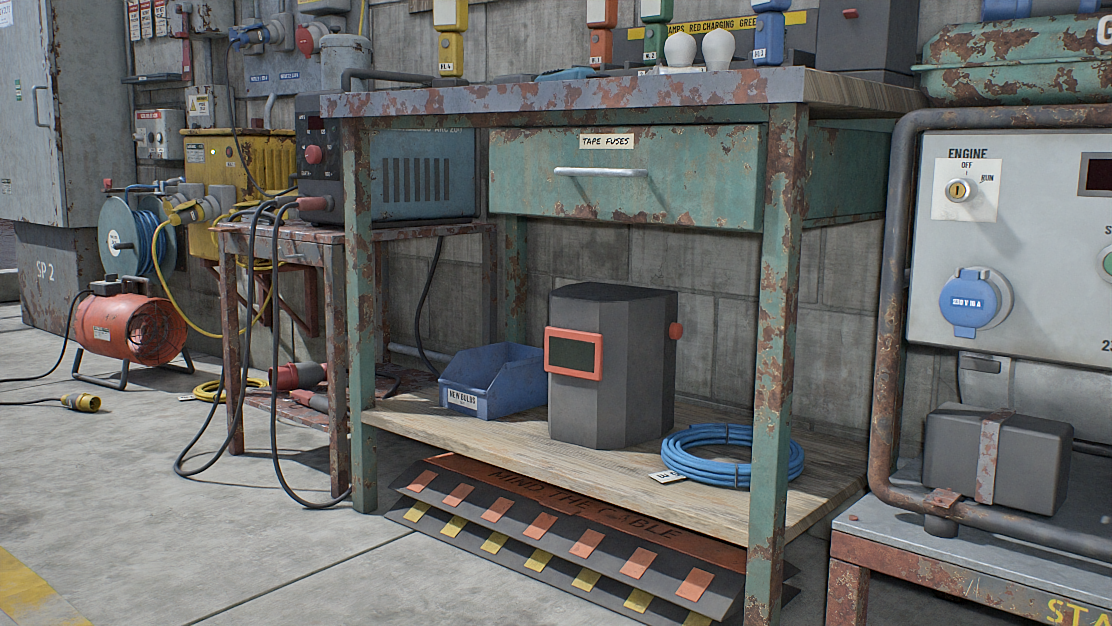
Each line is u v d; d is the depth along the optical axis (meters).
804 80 1.067
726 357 1.827
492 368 1.930
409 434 1.696
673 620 1.393
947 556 1.004
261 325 2.934
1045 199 0.928
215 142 2.570
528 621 1.414
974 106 1.010
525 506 1.647
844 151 1.343
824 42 1.440
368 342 1.783
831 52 1.435
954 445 1.057
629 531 1.528
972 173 0.971
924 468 1.085
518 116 1.424
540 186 1.381
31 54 3.274
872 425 1.090
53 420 2.440
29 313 3.733
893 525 1.077
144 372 2.984
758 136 1.133
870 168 1.433
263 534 1.725
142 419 2.459
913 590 1.532
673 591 1.375
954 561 0.999
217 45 2.968
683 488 1.389
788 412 1.196
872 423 1.090
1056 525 1.083
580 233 2.040
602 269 2.011
